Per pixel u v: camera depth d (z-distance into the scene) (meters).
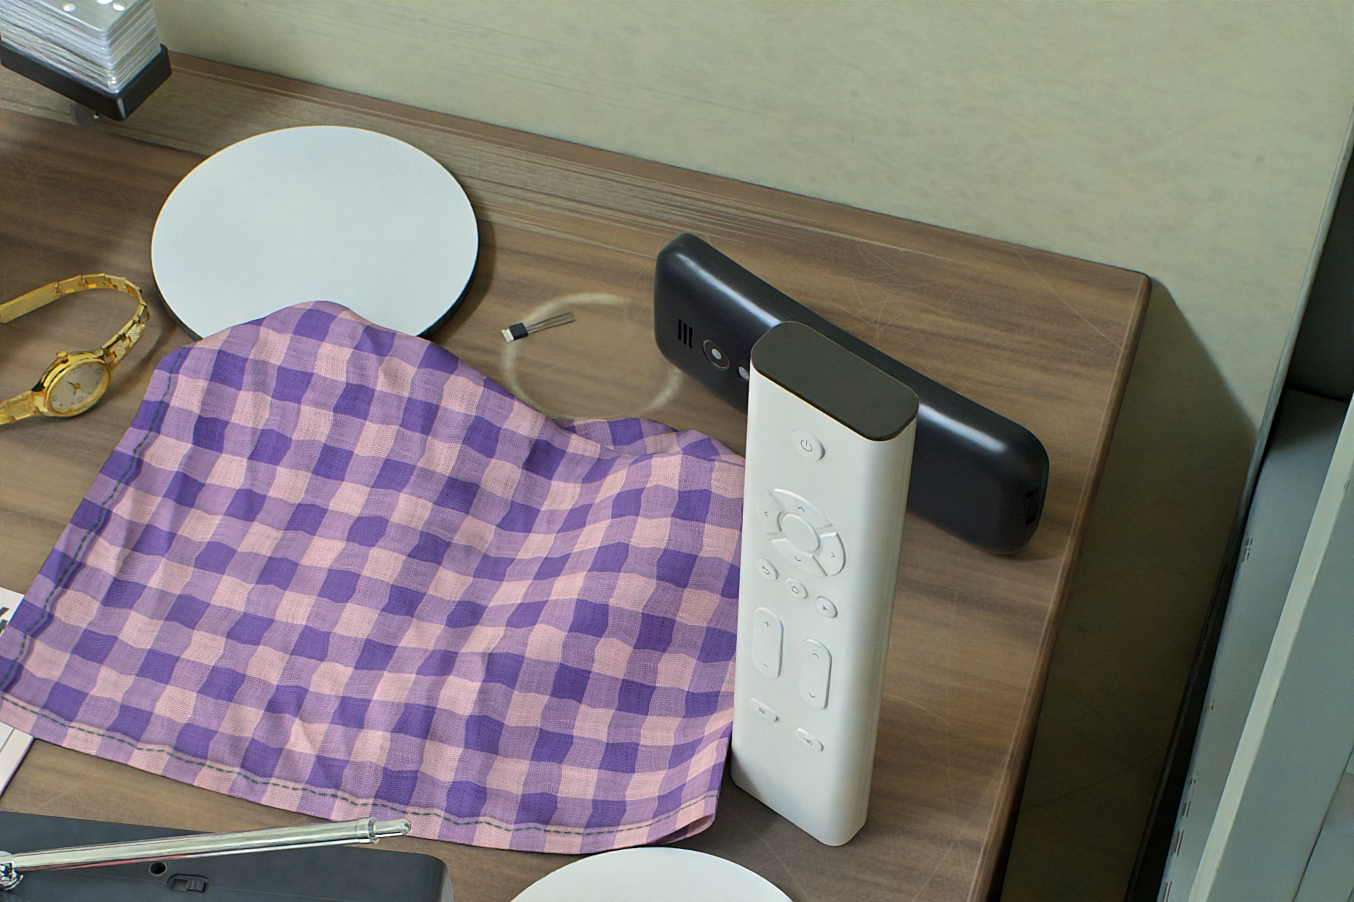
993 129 0.870
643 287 0.887
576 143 0.920
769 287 0.821
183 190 0.893
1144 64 0.833
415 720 0.787
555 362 0.869
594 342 0.874
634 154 0.922
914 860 0.778
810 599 0.695
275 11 0.914
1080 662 1.079
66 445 0.847
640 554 0.800
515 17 0.887
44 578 0.811
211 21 0.926
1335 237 0.859
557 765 0.788
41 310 0.875
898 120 0.878
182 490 0.834
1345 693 0.425
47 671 0.799
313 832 0.654
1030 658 0.816
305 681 0.800
